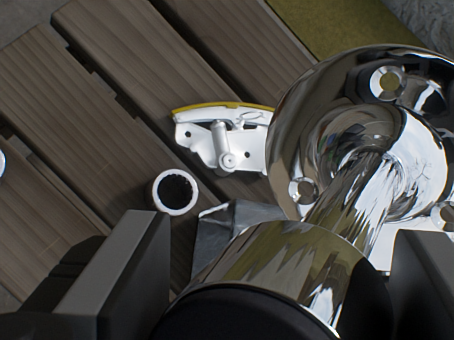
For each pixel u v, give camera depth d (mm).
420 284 81
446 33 1259
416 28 1277
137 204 421
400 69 160
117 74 435
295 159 180
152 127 448
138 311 79
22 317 59
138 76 440
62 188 749
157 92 443
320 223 113
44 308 74
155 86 444
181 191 435
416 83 159
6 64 408
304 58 497
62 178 415
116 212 414
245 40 480
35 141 405
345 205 122
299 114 175
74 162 411
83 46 431
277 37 491
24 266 387
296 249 86
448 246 87
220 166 431
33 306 74
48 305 74
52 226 397
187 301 77
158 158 433
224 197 449
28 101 408
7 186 393
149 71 444
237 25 480
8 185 393
